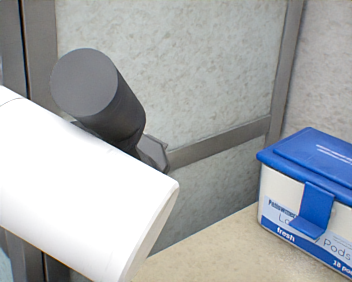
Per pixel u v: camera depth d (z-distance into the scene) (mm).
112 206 227
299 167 563
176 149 616
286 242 609
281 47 677
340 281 554
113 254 225
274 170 581
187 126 617
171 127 598
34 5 418
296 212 576
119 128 280
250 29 622
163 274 548
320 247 567
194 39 564
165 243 685
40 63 444
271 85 701
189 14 544
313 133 628
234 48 616
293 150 585
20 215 235
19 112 248
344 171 549
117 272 227
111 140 310
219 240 605
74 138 246
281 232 605
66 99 237
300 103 733
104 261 227
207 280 544
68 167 233
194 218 707
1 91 259
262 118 712
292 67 726
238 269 562
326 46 673
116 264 225
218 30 585
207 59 592
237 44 617
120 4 480
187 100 598
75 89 237
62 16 444
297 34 704
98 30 475
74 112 236
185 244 595
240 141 699
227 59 616
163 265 560
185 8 537
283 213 592
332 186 531
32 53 435
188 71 579
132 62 518
